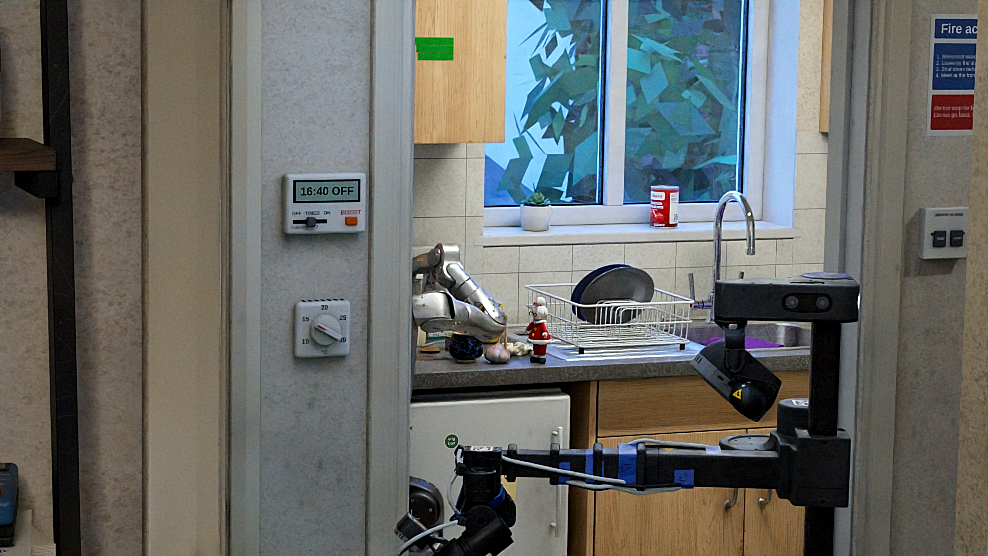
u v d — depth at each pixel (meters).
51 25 1.662
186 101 1.777
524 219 6.028
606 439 5.479
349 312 3.452
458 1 5.489
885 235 3.768
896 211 3.769
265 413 3.445
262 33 3.369
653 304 5.573
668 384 5.520
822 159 6.240
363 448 3.508
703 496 5.593
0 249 1.757
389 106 3.434
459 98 5.522
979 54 2.176
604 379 5.413
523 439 5.366
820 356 3.144
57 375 1.671
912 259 3.813
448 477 5.311
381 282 3.465
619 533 5.524
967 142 3.822
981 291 2.185
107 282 1.790
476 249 5.912
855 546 3.831
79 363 1.790
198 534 1.825
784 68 6.255
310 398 3.467
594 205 6.237
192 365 1.805
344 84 3.423
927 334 3.842
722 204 6.001
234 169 3.369
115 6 1.765
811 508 3.172
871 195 3.753
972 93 3.812
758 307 3.062
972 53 3.803
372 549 3.514
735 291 3.061
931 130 3.794
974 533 2.210
